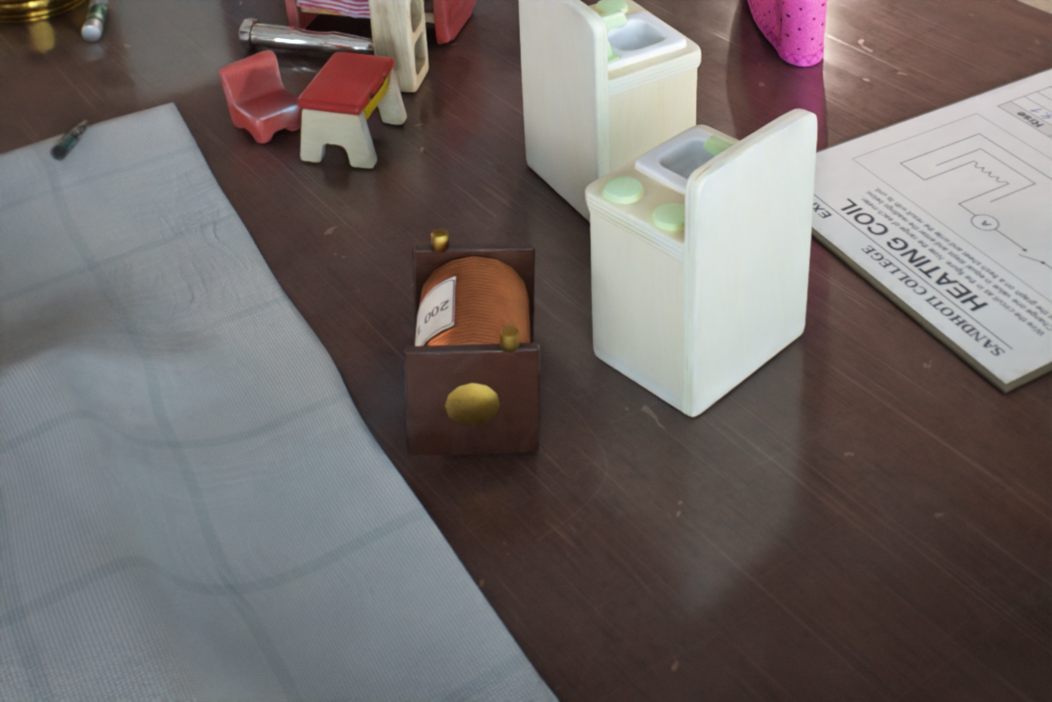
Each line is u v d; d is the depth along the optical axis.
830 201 0.779
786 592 0.539
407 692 0.498
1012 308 0.691
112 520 0.518
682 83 0.753
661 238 0.599
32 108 0.886
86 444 0.551
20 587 0.489
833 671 0.506
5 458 0.546
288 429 0.621
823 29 0.926
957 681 0.502
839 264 0.730
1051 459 0.602
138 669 0.456
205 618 0.505
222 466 0.594
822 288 0.712
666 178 0.630
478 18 1.000
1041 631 0.521
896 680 0.503
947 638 0.519
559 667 0.509
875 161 0.816
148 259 0.738
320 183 0.805
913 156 0.821
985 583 0.542
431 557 0.554
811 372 0.654
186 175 0.811
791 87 0.904
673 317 0.611
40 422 0.562
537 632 0.523
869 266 0.724
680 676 0.505
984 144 0.832
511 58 0.944
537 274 0.725
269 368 0.657
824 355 0.665
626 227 0.615
